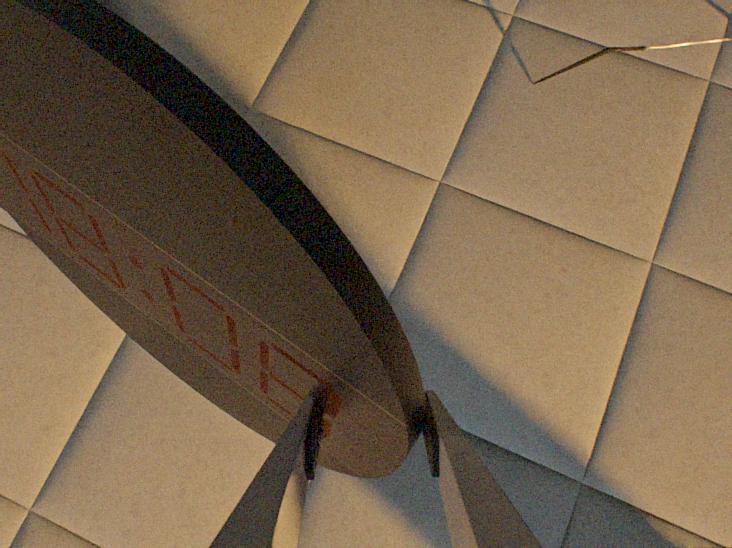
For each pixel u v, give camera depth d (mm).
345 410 159
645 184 297
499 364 274
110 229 169
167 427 271
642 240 289
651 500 255
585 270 286
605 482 258
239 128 104
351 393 146
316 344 136
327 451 203
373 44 326
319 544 255
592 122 308
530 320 279
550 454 262
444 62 321
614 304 280
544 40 323
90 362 281
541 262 287
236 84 322
